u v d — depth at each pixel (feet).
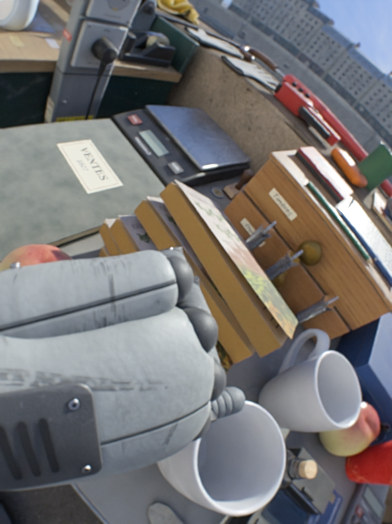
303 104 1.888
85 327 0.209
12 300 0.184
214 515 0.683
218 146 1.690
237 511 0.454
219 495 0.576
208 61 1.982
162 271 0.243
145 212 0.839
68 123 1.251
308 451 0.978
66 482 0.199
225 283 0.724
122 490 0.626
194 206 0.833
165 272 0.244
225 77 1.949
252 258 0.972
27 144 1.050
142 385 0.215
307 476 0.573
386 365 1.106
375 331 1.239
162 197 0.834
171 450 0.255
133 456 0.223
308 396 0.763
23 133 1.070
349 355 1.235
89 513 2.015
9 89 1.285
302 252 1.081
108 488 0.613
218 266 0.736
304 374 0.823
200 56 2.012
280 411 0.857
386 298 1.013
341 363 0.903
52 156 1.087
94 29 1.146
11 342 0.177
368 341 1.209
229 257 0.780
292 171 1.157
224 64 1.917
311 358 0.881
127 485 0.641
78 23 1.094
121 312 0.223
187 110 1.787
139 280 0.232
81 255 0.992
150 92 2.082
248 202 1.337
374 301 1.060
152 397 0.220
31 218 0.890
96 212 1.050
